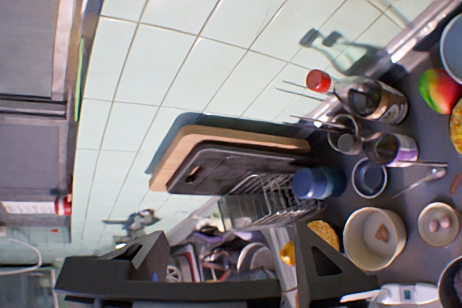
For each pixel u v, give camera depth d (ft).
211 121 1.768
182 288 0.300
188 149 1.726
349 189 2.024
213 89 1.497
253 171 2.052
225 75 1.419
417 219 1.483
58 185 2.608
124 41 1.071
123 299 0.297
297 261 0.461
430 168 1.500
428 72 1.318
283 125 2.027
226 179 2.089
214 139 1.690
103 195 2.387
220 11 1.061
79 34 1.226
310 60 1.451
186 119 1.685
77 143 1.607
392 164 1.433
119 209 2.792
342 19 1.216
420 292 1.405
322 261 0.424
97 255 4.738
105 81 1.238
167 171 1.922
